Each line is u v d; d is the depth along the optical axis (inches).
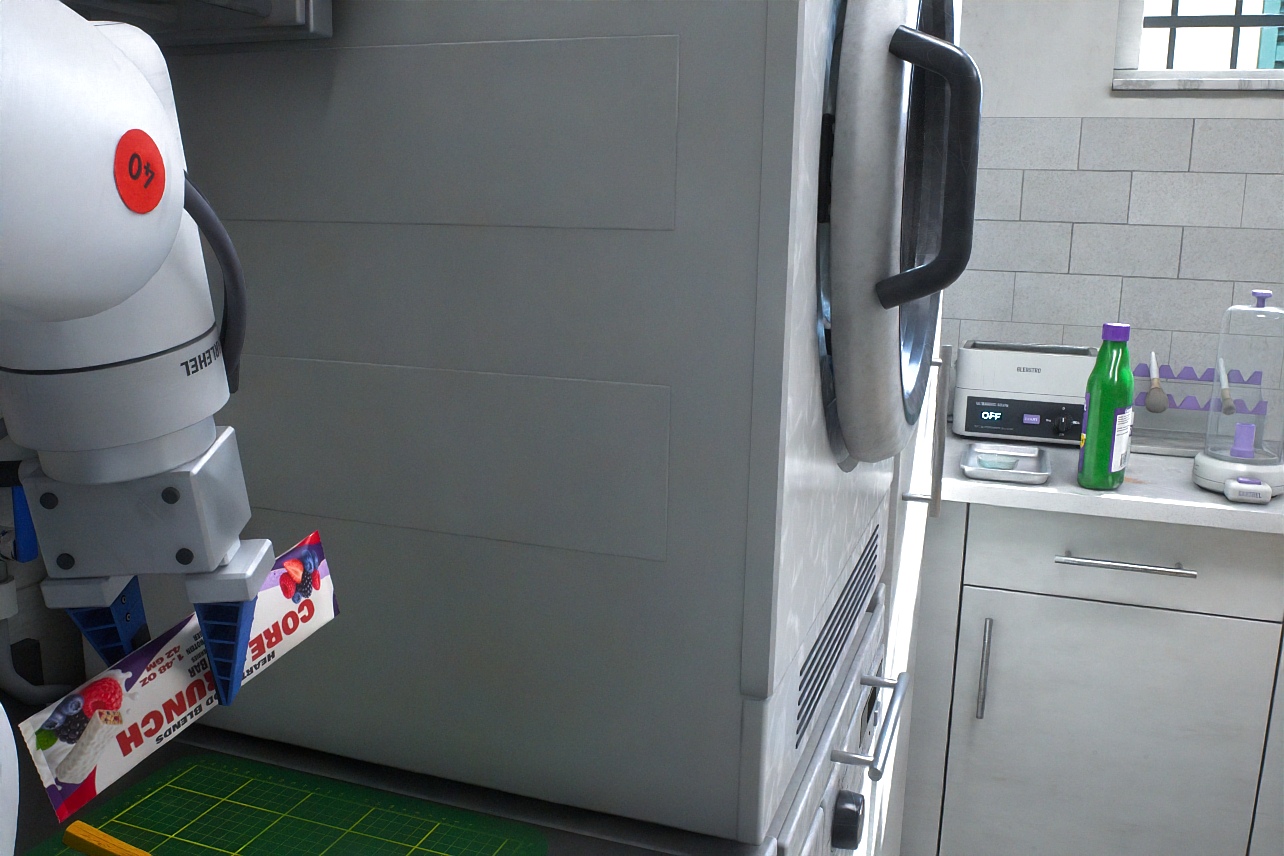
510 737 28.87
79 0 23.27
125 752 16.00
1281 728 64.11
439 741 29.67
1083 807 68.93
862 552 40.56
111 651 16.76
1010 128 83.80
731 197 24.37
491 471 27.60
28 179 9.20
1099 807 68.58
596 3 24.62
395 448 28.44
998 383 77.78
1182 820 66.98
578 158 25.37
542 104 25.44
